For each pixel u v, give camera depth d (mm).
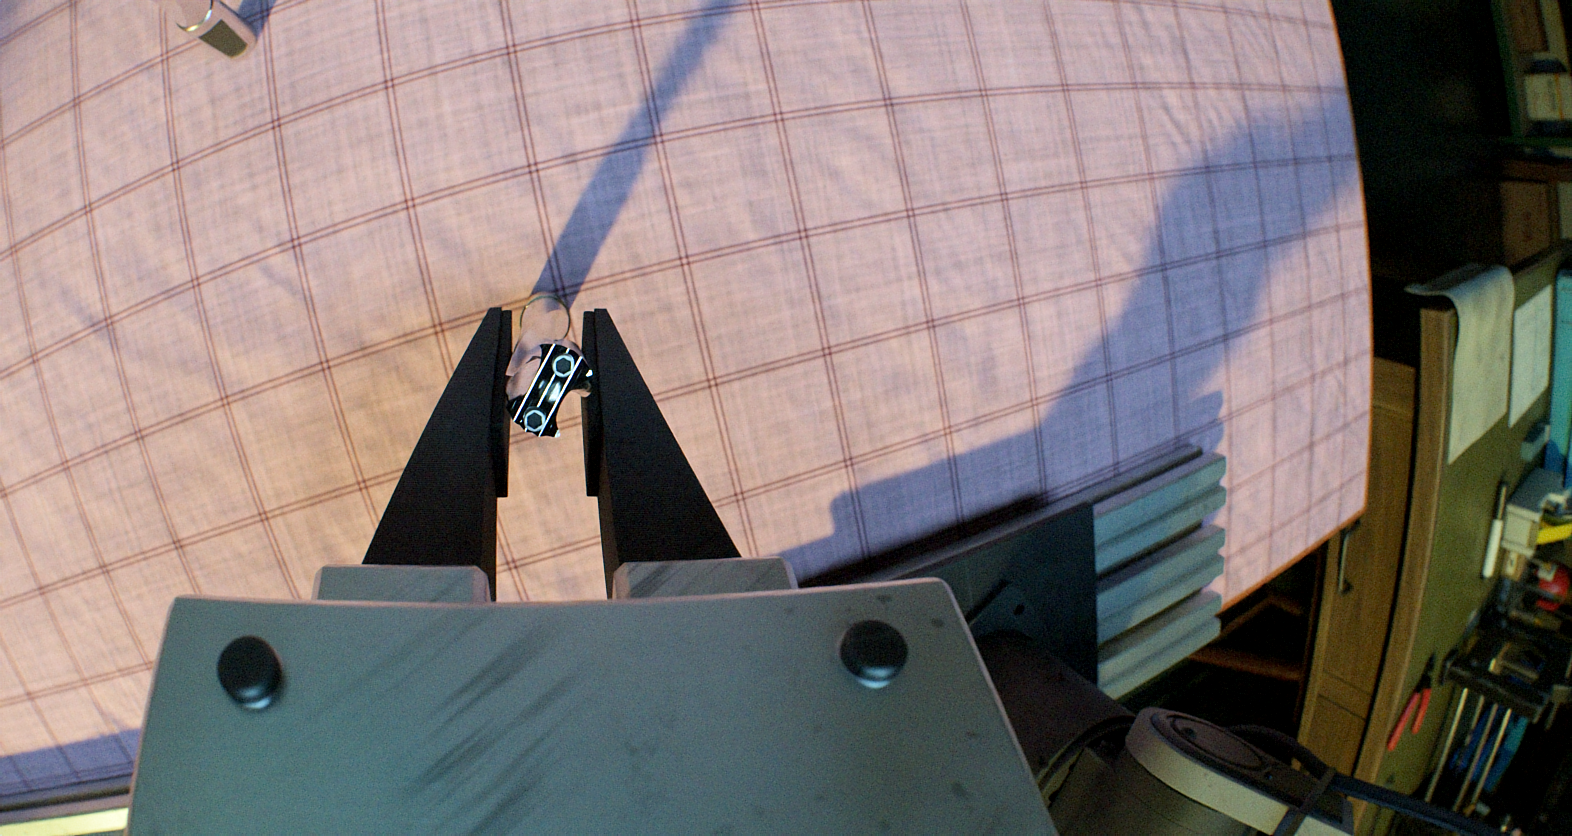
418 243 245
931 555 335
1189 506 357
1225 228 369
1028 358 339
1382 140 1505
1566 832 1972
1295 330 407
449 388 111
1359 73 1432
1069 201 330
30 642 201
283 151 218
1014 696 268
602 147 260
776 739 58
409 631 57
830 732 60
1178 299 365
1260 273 386
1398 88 1512
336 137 225
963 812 56
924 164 303
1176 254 359
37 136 170
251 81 206
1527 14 1536
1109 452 367
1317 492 450
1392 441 643
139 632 225
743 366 296
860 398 315
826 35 278
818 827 53
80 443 204
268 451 238
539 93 248
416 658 55
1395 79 1501
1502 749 941
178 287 212
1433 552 586
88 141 182
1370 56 1444
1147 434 375
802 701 61
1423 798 756
